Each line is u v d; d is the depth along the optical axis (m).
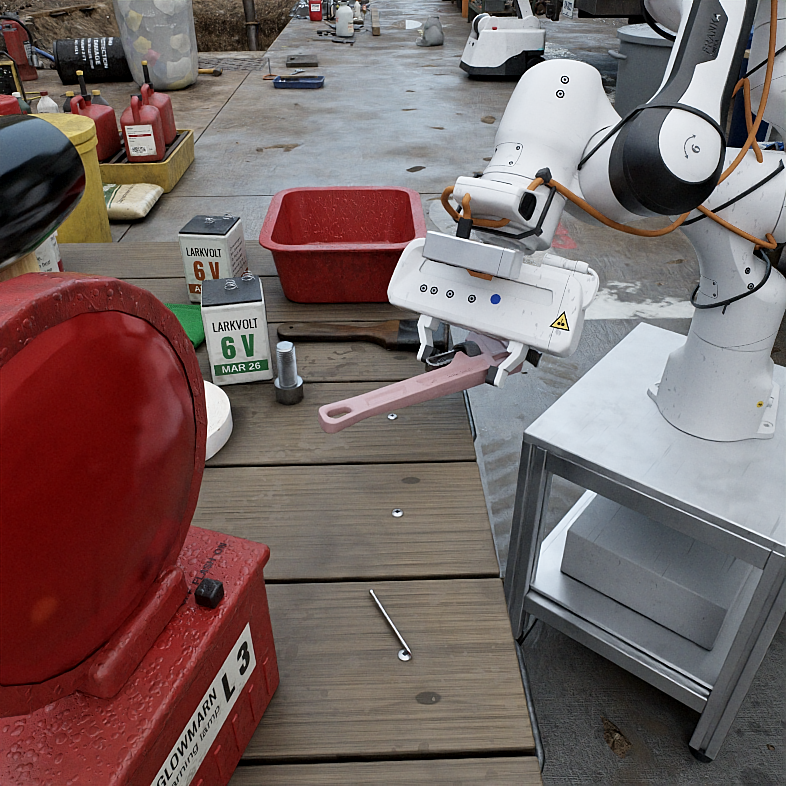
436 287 0.706
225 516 0.610
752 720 1.144
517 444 1.753
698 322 0.963
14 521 0.243
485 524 0.601
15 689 0.271
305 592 0.541
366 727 0.450
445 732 0.447
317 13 9.259
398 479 0.650
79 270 1.041
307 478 0.651
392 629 0.508
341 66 6.332
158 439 0.309
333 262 0.901
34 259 0.369
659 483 0.925
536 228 0.653
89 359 0.271
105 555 0.285
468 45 5.785
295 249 0.874
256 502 0.624
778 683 1.199
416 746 0.439
